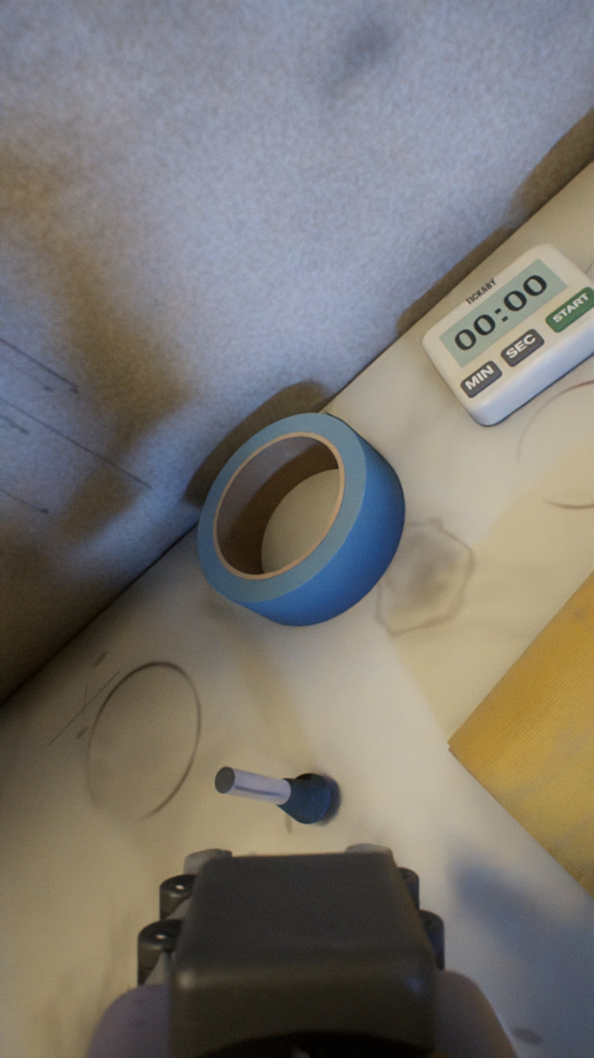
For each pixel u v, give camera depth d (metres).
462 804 0.283
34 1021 0.359
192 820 0.355
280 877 0.108
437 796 0.290
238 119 0.307
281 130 0.317
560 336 0.326
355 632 0.346
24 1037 0.359
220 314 0.364
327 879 0.107
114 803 0.390
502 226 0.393
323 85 0.311
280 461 0.392
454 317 0.368
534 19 0.326
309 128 0.321
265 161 0.323
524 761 0.254
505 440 0.342
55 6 0.259
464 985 0.116
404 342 0.408
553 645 0.272
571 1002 0.235
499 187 0.376
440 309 0.403
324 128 0.323
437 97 0.333
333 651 0.349
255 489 0.398
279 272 0.361
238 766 0.353
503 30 0.324
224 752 0.361
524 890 0.257
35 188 0.295
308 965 0.085
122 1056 0.099
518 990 0.245
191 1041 0.083
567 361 0.330
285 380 0.405
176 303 0.351
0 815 0.440
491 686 0.296
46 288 0.323
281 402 0.414
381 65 0.315
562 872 0.253
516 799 0.251
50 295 0.326
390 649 0.331
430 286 0.401
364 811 0.305
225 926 0.093
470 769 0.264
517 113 0.353
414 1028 0.085
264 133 0.315
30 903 0.395
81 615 0.465
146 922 0.345
